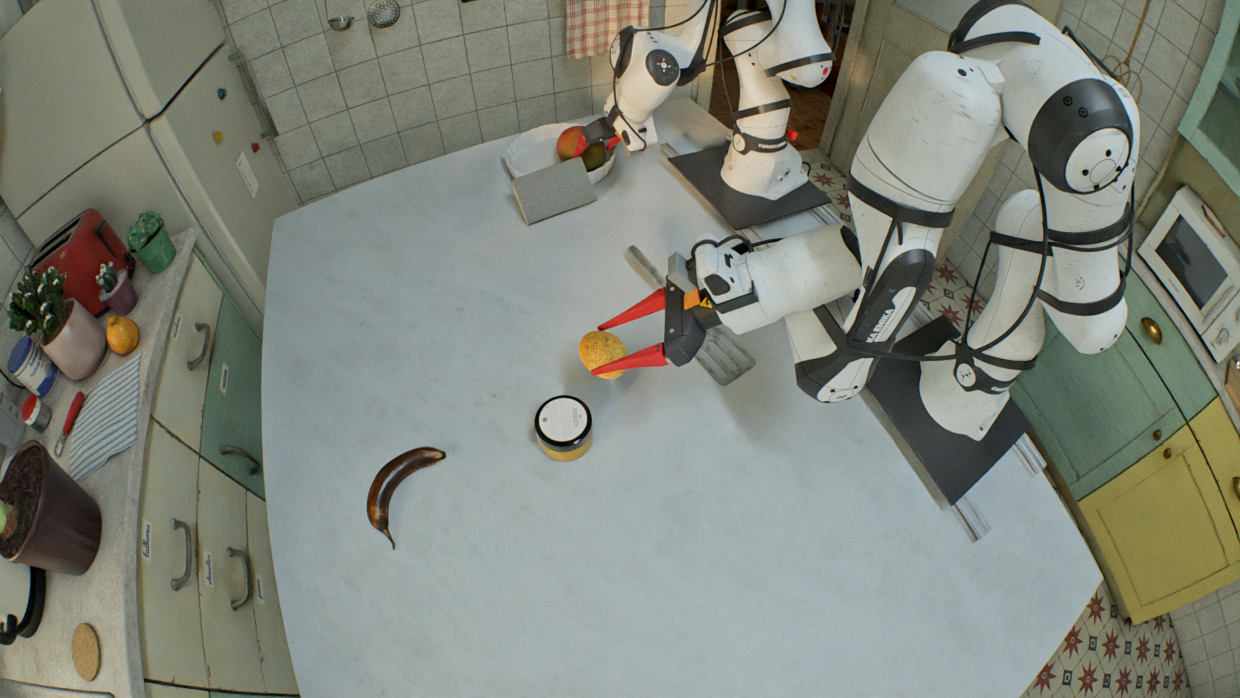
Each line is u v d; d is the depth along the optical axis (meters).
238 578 0.700
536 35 1.481
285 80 1.227
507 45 1.473
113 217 0.748
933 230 0.379
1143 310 0.837
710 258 0.521
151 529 0.510
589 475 0.710
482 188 1.134
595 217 1.056
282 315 0.906
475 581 0.613
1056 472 1.304
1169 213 0.684
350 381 0.808
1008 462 0.681
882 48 1.787
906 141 0.333
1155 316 0.795
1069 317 0.417
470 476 0.707
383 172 1.658
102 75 0.521
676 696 0.519
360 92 1.387
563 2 1.415
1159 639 0.793
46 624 0.303
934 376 0.709
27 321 0.431
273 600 0.787
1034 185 1.417
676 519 0.667
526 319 0.887
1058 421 1.248
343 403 0.781
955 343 0.655
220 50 0.952
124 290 0.652
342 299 0.927
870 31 1.800
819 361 0.530
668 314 0.611
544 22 1.452
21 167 0.491
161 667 0.393
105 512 0.441
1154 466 0.829
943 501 0.653
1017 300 0.522
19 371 0.474
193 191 0.837
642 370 0.819
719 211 1.013
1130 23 0.697
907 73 0.318
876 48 1.816
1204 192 0.652
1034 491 0.641
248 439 0.935
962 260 1.934
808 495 0.679
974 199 1.622
